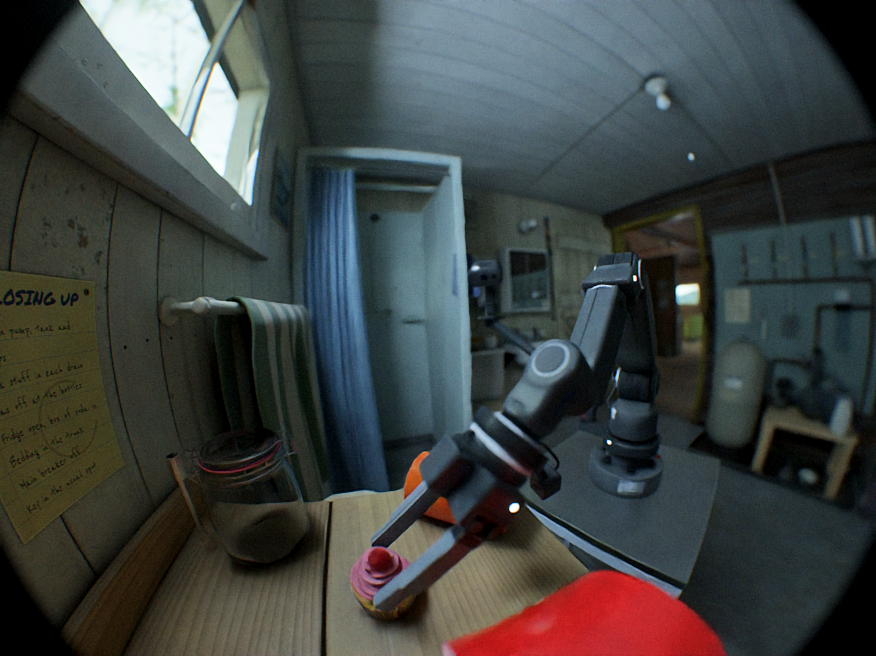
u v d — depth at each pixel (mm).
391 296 1915
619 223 2421
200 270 348
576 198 2223
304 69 729
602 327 219
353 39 631
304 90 840
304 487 553
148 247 215
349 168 1058
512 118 1176
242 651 88
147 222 206
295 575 187
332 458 1136
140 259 202
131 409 177
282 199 788
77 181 88
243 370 435
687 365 3493
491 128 1278
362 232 1819
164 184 197
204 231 346
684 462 381
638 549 233
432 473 166
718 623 265
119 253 166
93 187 110
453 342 1456
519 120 1188
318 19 506
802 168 579
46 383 72
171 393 257
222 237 394
